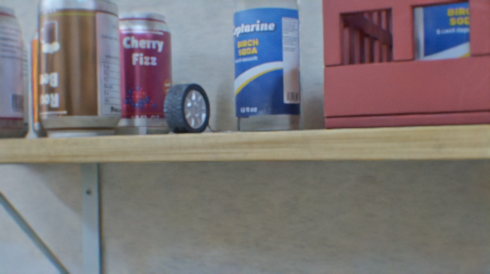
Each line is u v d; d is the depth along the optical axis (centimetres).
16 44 59.7
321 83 65.0
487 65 36.9
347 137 39.1
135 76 61.9
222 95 69.7
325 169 64.9
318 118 65.1
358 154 38.8
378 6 39.5
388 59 53.9
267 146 41.3
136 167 74.5
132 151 45.7
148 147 45.2
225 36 69.5
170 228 72.6
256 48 56.8
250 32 57.1
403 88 38.9
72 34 51.6
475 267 58.9
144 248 74.1
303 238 65.9
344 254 64.1
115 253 75.9
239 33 58.0
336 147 39.4
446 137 36.7
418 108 38.5
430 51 50.4
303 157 40.3
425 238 60.8
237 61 58.4
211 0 70.1
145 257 74.1
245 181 68.6
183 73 71.7
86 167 76.8
